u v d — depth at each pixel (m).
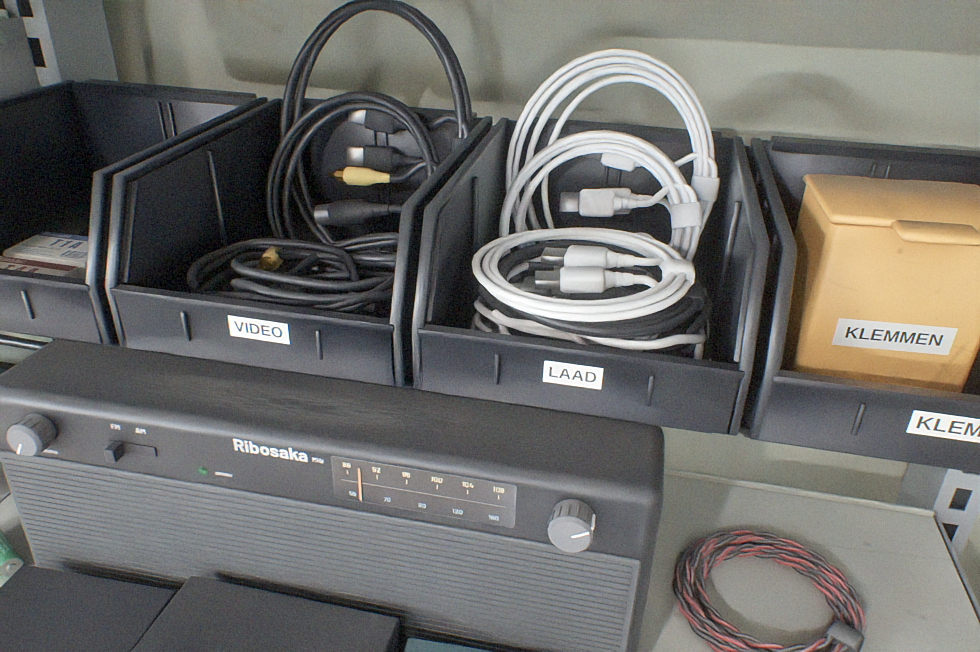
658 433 0.388
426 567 0.390
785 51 0.552
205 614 0.393
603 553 0.363
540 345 0.332
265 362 0.370
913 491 0.601
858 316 0.346
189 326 0.369
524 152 0.487
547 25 0.577
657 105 0.587
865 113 0.560
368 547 0.393
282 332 0.359
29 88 0.545
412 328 0.343
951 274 0.331
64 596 0.416
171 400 0.397
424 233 0.340
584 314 0.326
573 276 0.353
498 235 0.500
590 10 0.566
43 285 0.374
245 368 0.427
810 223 0.359
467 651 0.393
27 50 0.539
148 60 0.657
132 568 0.439
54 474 0.415
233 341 0.368
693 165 0.469
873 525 0.544
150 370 0.422
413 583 0.398
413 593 0.401
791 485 0.720
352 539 0.392
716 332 0.417
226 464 0.389
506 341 0.335
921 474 0.590
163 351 0.380
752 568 0.504
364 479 0.374
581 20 0.571
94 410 0.393
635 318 0.341
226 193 0.455
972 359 0.350
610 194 0.454
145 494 0.408
